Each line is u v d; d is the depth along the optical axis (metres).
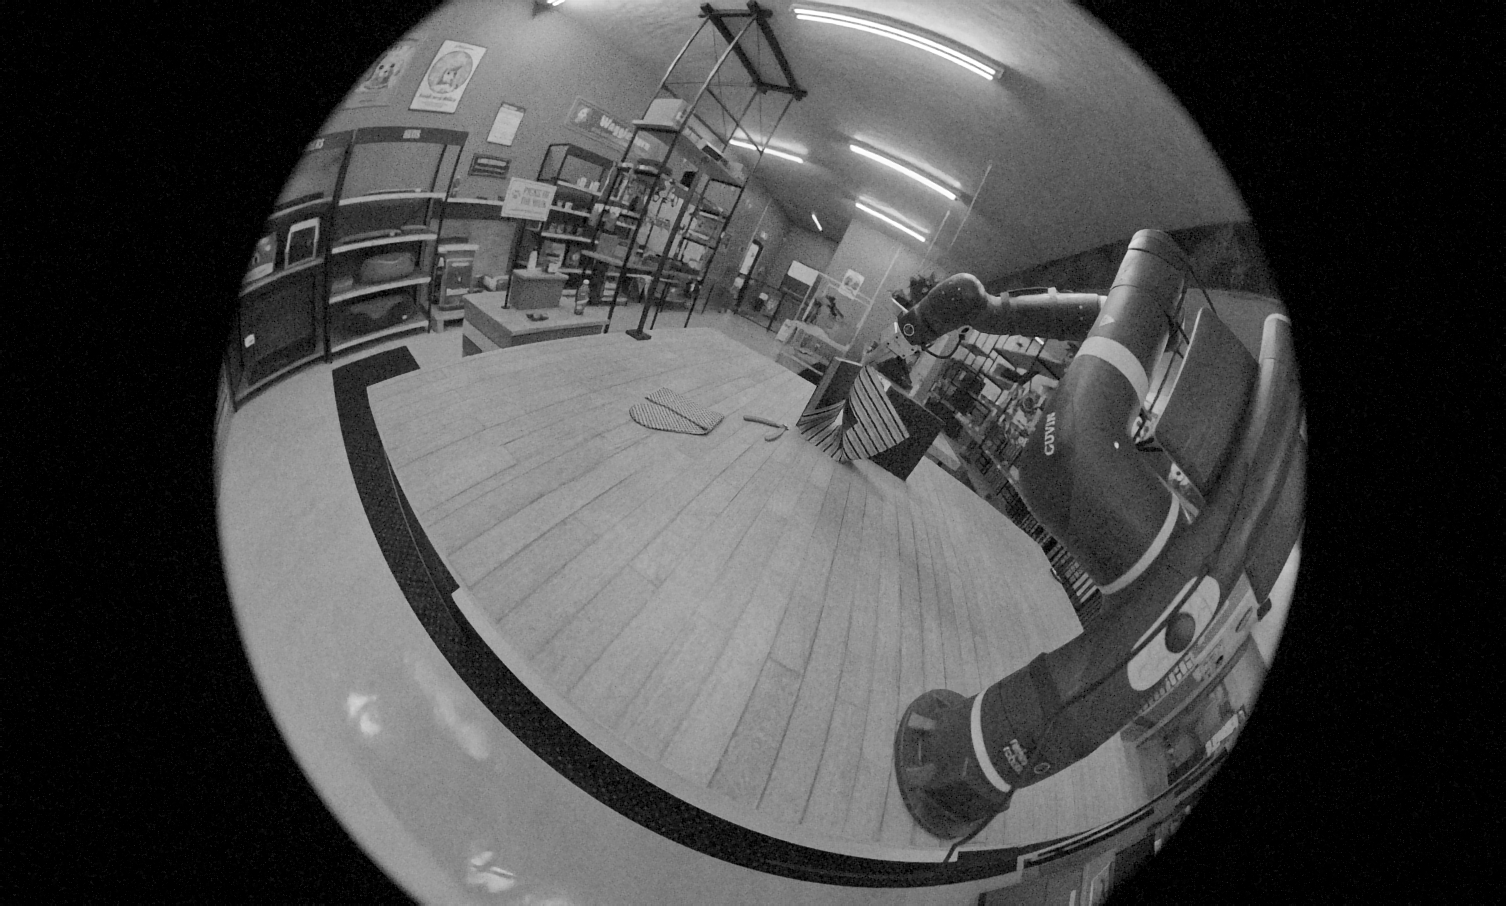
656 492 0.432
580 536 0.319
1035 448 0.261
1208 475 0.088
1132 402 0.183
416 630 0.576
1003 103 0.896
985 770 0.172
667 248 0.758
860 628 0.389
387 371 1.182
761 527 0.472
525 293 1.342
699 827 0.575
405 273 1.224
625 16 0.872
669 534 0.385
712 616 0.320
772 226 8.029
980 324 0.525
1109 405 0.195
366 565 0.554
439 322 1.730
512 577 0.241
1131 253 0.174
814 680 0.302
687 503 0.443
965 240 3.710
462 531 0.240
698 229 3.000
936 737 0.244
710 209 2.679
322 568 0.371
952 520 0.847
